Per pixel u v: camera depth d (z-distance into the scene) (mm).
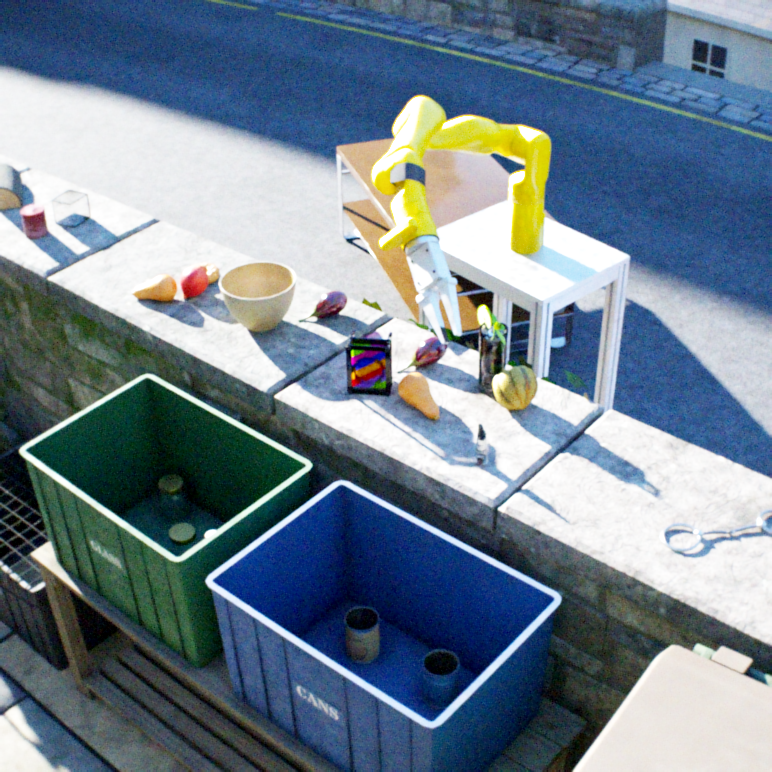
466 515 2195
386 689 2287
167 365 2719
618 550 2014
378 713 1899
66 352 3063
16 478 3301
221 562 2250
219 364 2539
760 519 2056
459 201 4384
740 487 2153
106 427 2605
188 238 3053
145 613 2379
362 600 2472
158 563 2200
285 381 2484
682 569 1968
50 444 2480
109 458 2648
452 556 2189
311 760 2139
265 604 2260
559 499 2134
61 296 2893
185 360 2617
